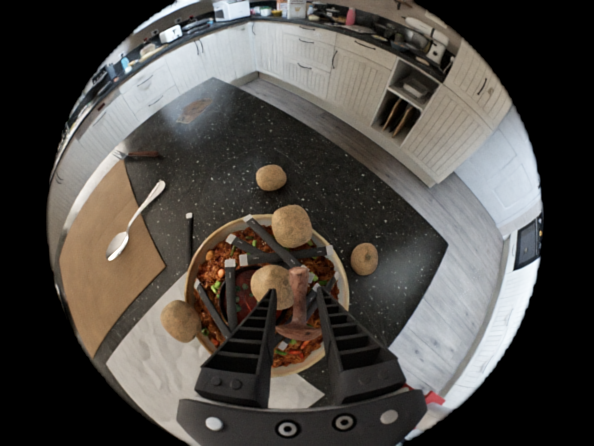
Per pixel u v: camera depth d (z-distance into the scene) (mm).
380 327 237
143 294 240
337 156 346
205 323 187
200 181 320
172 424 130
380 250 281
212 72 1427
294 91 1793
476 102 563
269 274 156
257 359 66
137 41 661
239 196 310
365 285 261
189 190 313
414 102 964
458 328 959
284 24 1030
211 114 393
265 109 397
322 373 212
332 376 69
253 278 169
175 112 405
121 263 252
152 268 255
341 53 1021
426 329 987
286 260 188
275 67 1575
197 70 1286
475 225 1293
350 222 297
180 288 250
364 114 1354
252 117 385
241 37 1273
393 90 998
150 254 263
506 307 677
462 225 1288
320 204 308
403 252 280
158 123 392
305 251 208
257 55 1562
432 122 946
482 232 1268
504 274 989
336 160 343
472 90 529
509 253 1003
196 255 215
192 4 691
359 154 1500
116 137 1084
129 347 196
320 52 1123
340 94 1363
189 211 298
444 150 1012
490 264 1145
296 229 192
